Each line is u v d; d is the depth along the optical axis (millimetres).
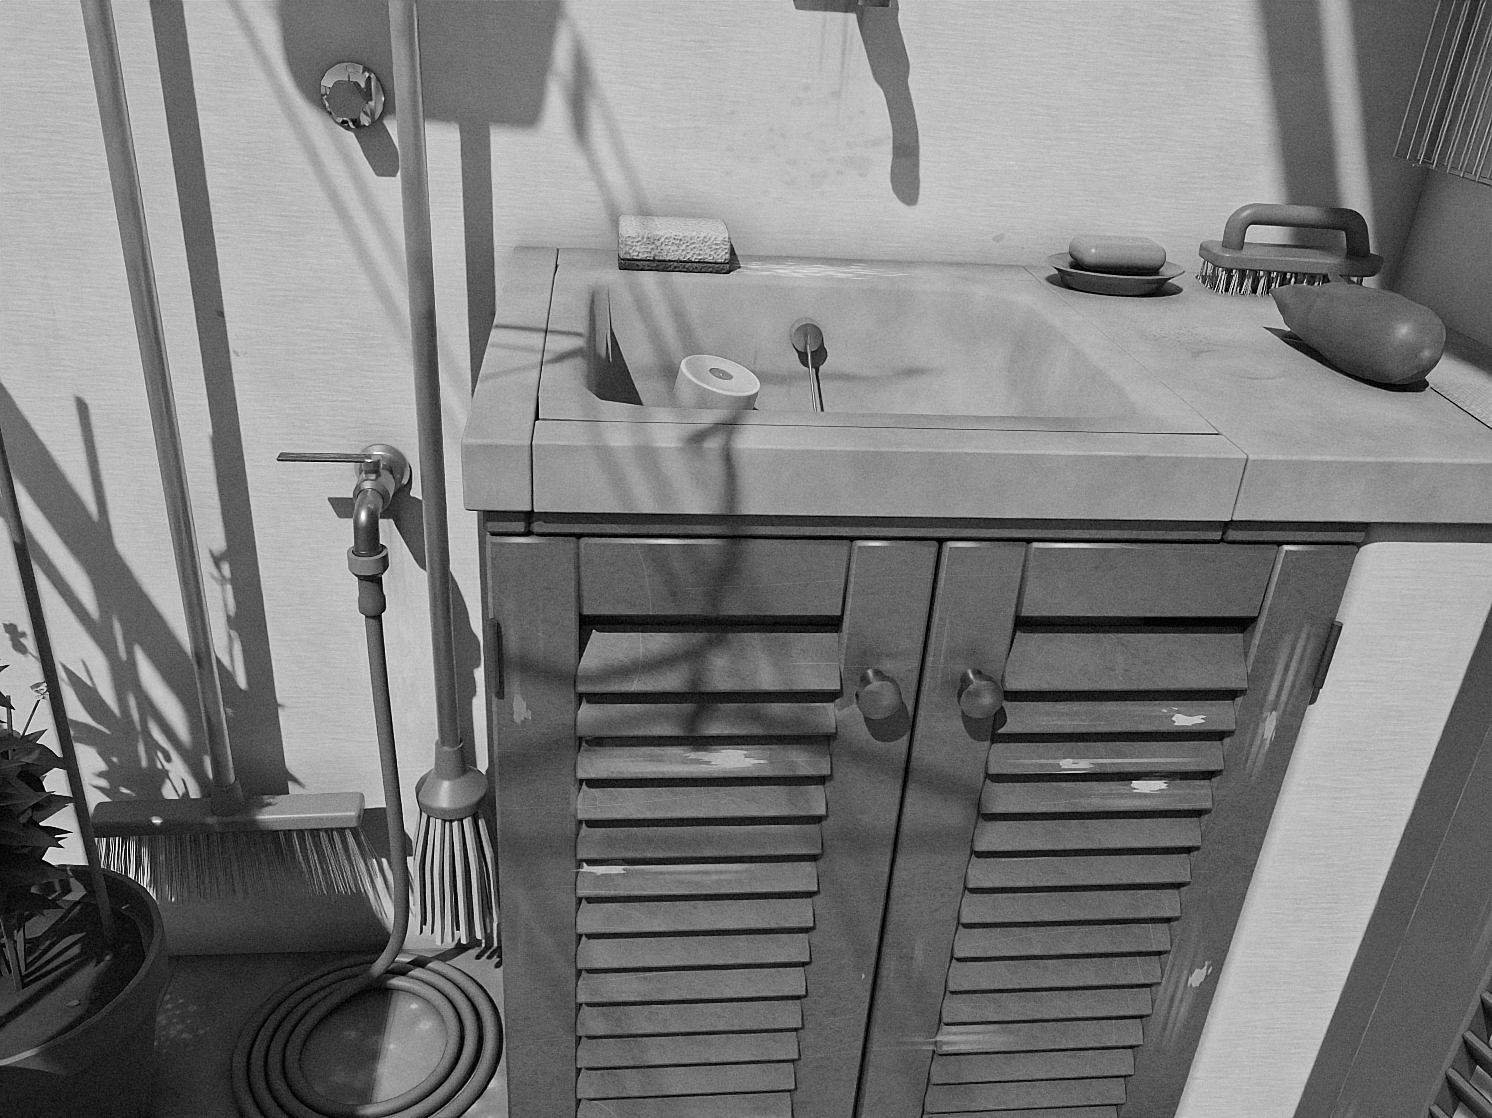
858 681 810
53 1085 1086
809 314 1073
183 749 1318
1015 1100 1014
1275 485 763
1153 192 1147
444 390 1165
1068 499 753
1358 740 885
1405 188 1170
